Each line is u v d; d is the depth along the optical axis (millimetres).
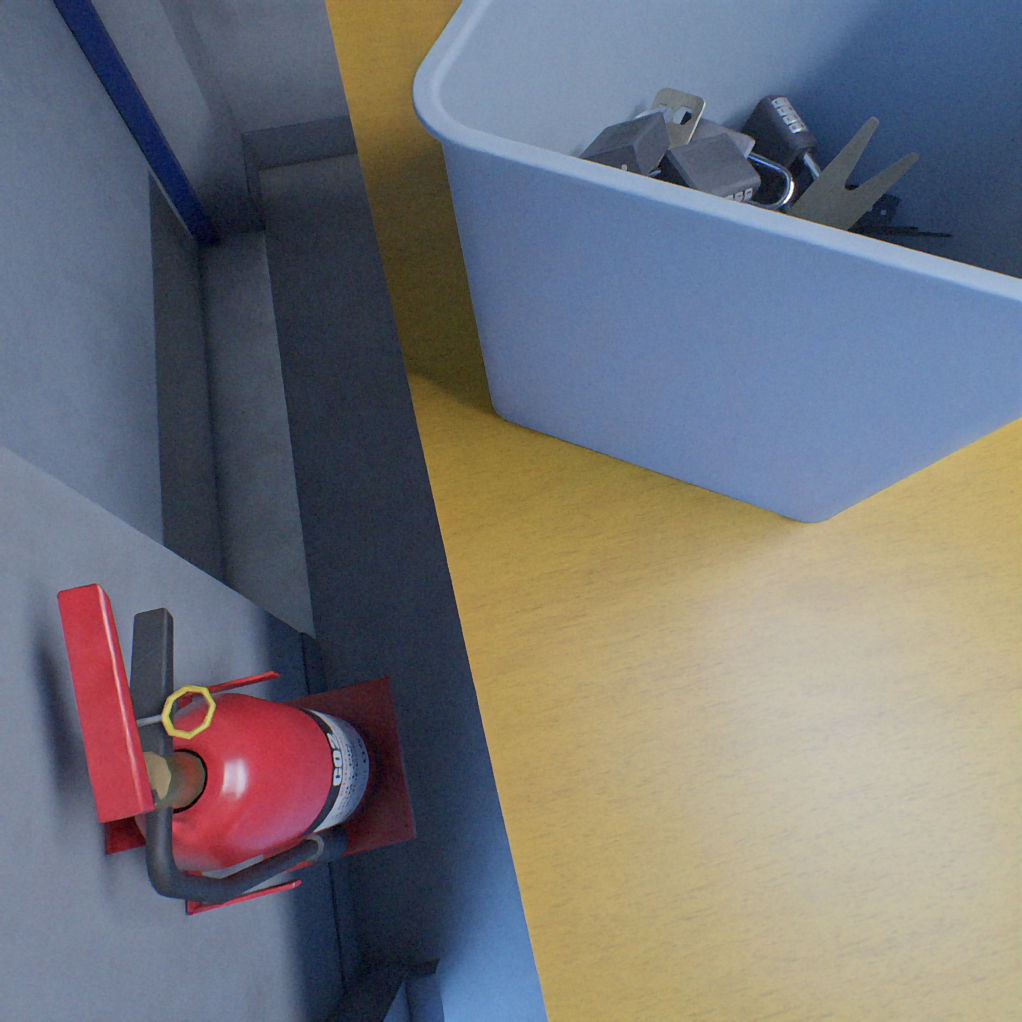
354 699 764
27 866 370
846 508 420
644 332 316
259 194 1530
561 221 266
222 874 602
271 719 448
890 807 387
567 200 253
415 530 1225
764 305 266
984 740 401
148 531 931
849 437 333
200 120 1249
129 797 327
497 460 477
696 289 273
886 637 426
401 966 927
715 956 359
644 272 275
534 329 352
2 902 347
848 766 396
